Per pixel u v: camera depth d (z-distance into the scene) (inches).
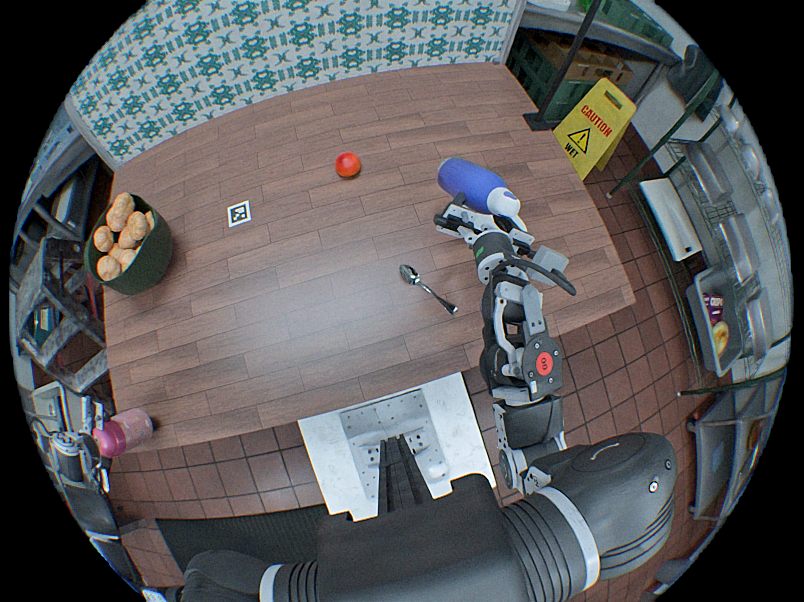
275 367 25.23
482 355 17.49
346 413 33.67
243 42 23.34
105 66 14.75
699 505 42.16
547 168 31.12
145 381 24.06
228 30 21.08
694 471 49.95
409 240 28.29
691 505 45.64
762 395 35.11
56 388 41.06
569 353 55.75
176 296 26.09
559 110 59.25
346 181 29.42
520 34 53.69
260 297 26.50
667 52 34.38
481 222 28.79
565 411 53.20
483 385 53.81
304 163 29.76
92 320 34.80
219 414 24.00
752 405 34.60
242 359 25.21
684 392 52.47
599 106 47.40
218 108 30.11
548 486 8.23
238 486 47.43
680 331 58.12
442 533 6.75
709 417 47.65
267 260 27.28
